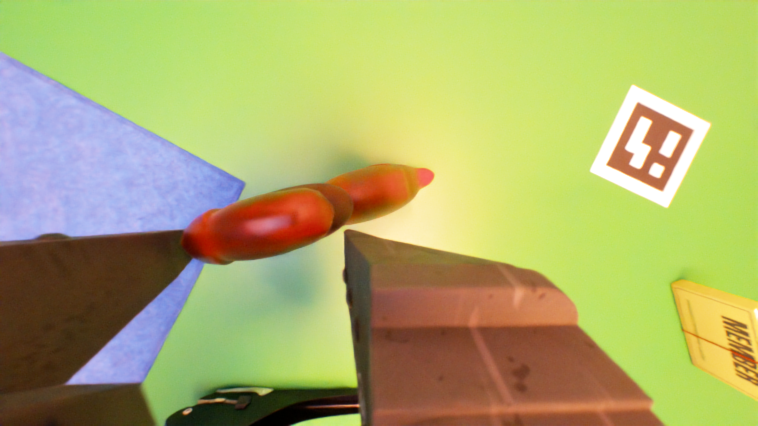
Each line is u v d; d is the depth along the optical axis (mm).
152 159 245
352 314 75
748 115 263
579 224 267
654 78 257
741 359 236
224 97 244
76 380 260
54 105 238
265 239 76
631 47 253
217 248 81
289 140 250
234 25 239
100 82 239
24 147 240
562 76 253
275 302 263
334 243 260
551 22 249
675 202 268
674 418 290
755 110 263
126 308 82
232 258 83
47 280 63
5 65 233
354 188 120
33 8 232
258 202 78
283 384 270
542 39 250
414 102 251
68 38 235
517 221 264
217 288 259
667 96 259
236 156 249
